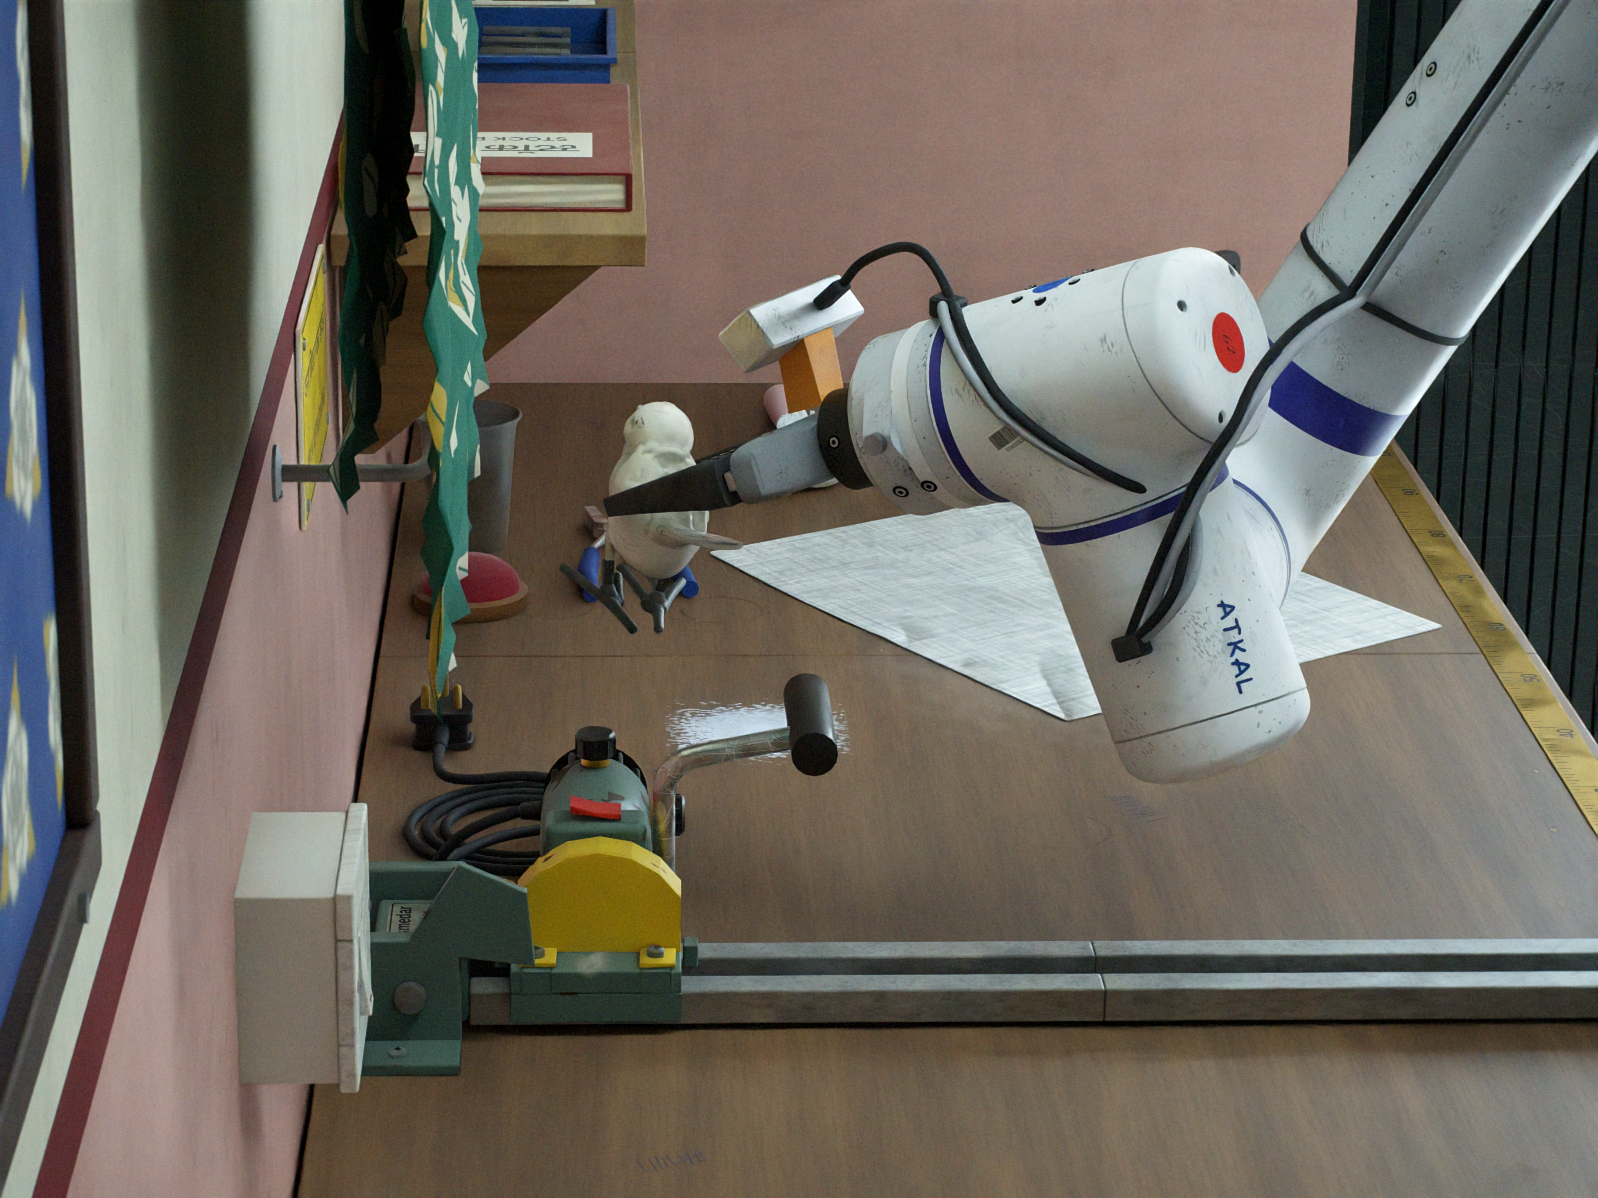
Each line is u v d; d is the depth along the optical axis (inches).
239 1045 63.57
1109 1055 80.03
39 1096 41.00
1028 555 110.07
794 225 128.97
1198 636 77.49
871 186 128.68
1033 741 96.65
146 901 50.62
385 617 104.69
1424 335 80.47
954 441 78.09
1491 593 107.70
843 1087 78.48
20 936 37.02
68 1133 43.15
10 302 36.47
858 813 92.09
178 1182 54.44
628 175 86.10
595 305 129.50
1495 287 80.78
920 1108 77.65
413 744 95.48
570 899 80.61
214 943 59.59
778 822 91.50
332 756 86.21
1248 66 128.02
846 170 128.48
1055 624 104.62
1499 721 98.40
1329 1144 76.44
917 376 78.49
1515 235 79.78
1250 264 130.09
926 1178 74.86
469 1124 76.74
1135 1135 76.68
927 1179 74.83
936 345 78.48
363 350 52.95
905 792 93.37
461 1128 76.57
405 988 79.12
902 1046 80.29
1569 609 135.65
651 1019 80.44
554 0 109.76
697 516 84.19
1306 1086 78.82
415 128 89.97
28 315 37.63
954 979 81.31
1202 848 90.38
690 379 130.43
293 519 75.26
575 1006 80.27
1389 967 82.95
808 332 81.04
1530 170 78.83
